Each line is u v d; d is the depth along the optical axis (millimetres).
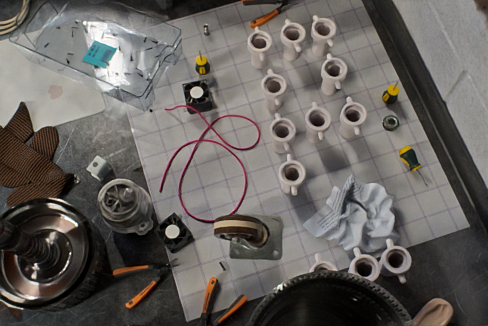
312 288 982
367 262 1162
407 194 1299
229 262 1252
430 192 1300
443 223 1274
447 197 1295
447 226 1272
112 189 1187
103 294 1233
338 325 1192
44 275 1191
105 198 1177
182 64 1424
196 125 1366
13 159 1330
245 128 1361
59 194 1298
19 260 1204
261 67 1410
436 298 1204
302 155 1335
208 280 1239
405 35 1359
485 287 1226
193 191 1309
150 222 1233
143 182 1319
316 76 1406
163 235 1233
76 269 1196
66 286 1139
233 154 1335
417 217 1280
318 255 1159
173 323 1210
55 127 1371
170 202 1301
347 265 1245
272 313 1052
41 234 1222
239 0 1488
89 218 1292
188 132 1360
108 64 1418
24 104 1372
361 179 1313
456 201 1291
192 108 1326
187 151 1343
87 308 1223
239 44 1441
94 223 1287
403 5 1348
